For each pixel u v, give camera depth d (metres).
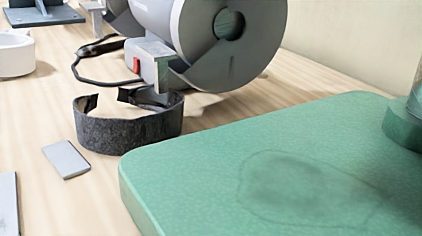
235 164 0.354
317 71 0.705
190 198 0.308
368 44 0.658
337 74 0.695
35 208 0.346
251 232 0.277
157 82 0.478
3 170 0.394
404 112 0.402
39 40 0.799
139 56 0.601
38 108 0.522
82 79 0.607
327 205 0.307
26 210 0.343
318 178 0.340
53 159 0.407
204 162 0.354
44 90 0.576
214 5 0.467
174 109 0.437
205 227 0.279
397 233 0.283
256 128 0.417
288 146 0.387
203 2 0.457
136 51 0.611
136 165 0.345
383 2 0.616
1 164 0.403
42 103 0.536
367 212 0.302
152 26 0.563
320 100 0.492
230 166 0.350
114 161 0.417
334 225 0.287
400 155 0.381
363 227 0.287
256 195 0.315
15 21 0.879
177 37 0.462
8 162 0.407
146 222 0.296
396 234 0.282
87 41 0.808
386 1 0.612
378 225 0.289
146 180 0.326
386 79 0.642
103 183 0.382
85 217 0.338
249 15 0.484
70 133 0.467
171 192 0.313
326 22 0.726
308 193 0.320
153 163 0.349
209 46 0.489
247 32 0.494
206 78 0.490
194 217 0.288
